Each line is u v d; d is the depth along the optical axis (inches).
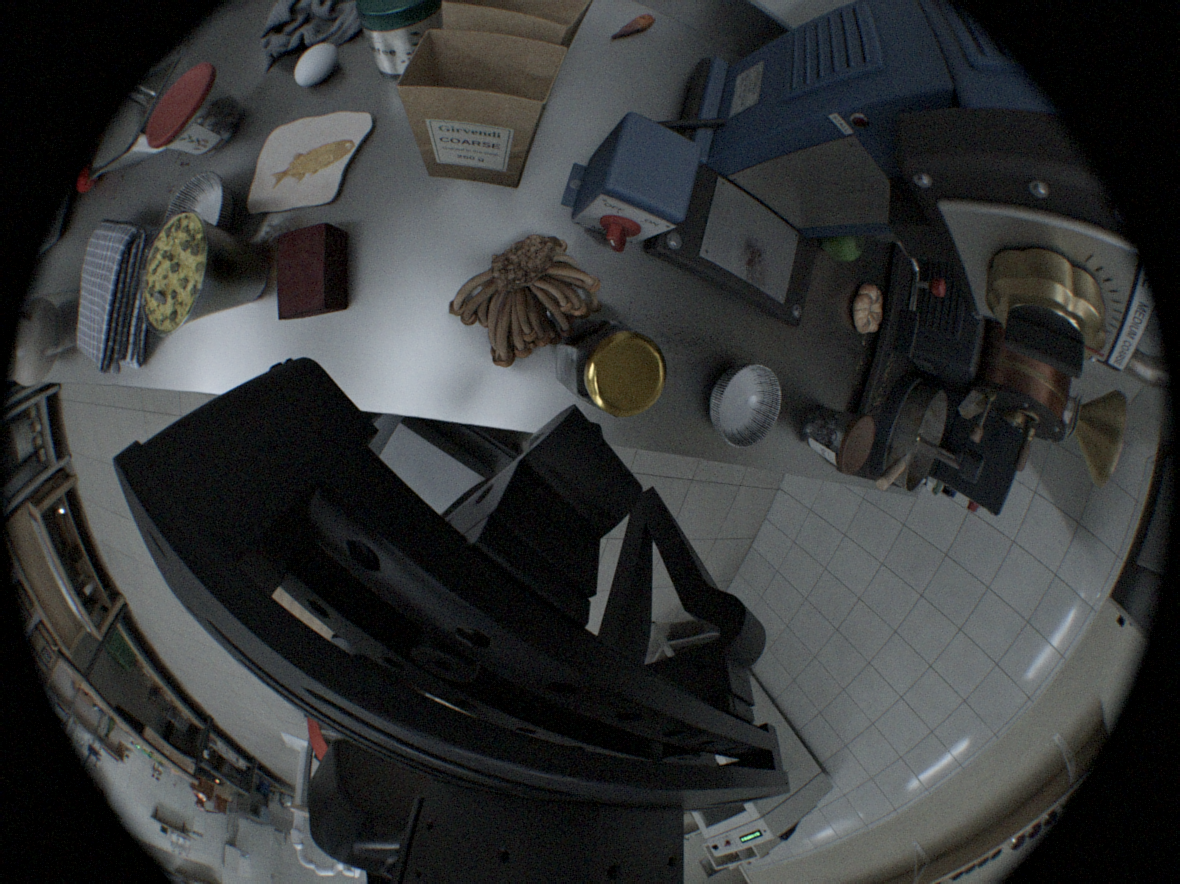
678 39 6.90
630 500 2.21
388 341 10.53
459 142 6.09
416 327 10.68
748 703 2.65
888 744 28.67
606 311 12.55
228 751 48.62
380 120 6.46
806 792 32.48
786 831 27.60
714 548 69.62
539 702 2.12
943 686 24.43
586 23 5.95
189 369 7.19
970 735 15.22
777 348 15.67
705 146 8.78
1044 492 15.64
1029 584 15.71
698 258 11.27
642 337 9.12
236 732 54.65
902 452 18.26
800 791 32.97
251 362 8.61
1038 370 6.90
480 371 12.11
